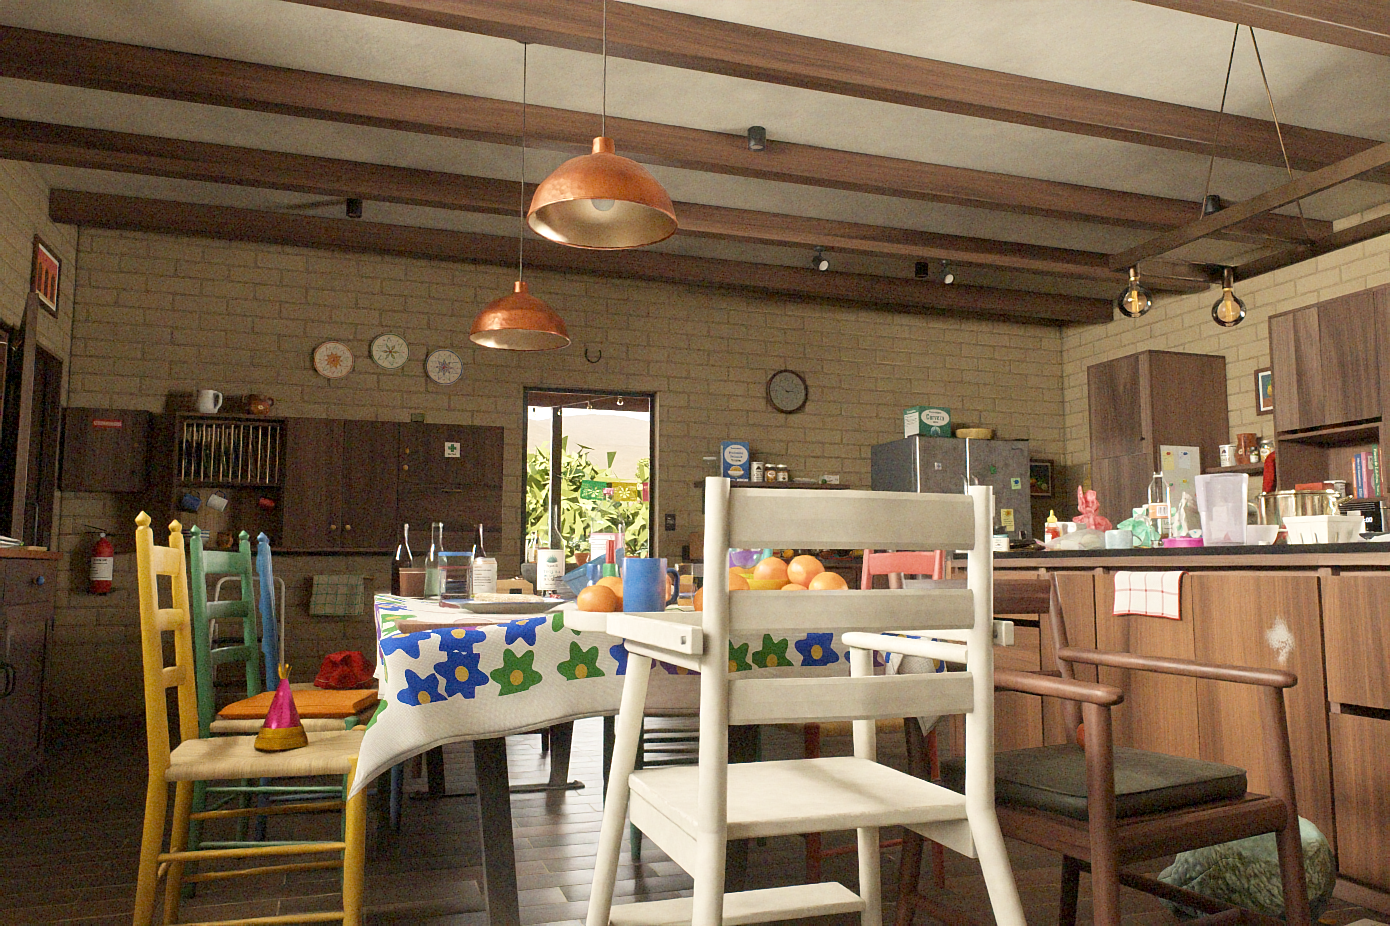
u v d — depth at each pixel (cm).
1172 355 658.1
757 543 114.5
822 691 115.4
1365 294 512.8
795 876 283.0
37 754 395.4
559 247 638.0
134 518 601.3
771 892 157.4
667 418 714.3
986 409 800.1
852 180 498.7
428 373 661.6
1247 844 227.4
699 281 669.4
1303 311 546.0
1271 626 280.1
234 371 626.4
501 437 645.3
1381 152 289.6
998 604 240.4
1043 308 753.0
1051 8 373.8
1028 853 306.4
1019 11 375.7
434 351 664.0
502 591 362.0
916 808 121.8
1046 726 368.6
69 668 583.1
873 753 153.6
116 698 589.4
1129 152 502.2
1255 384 646.7
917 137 484.7
